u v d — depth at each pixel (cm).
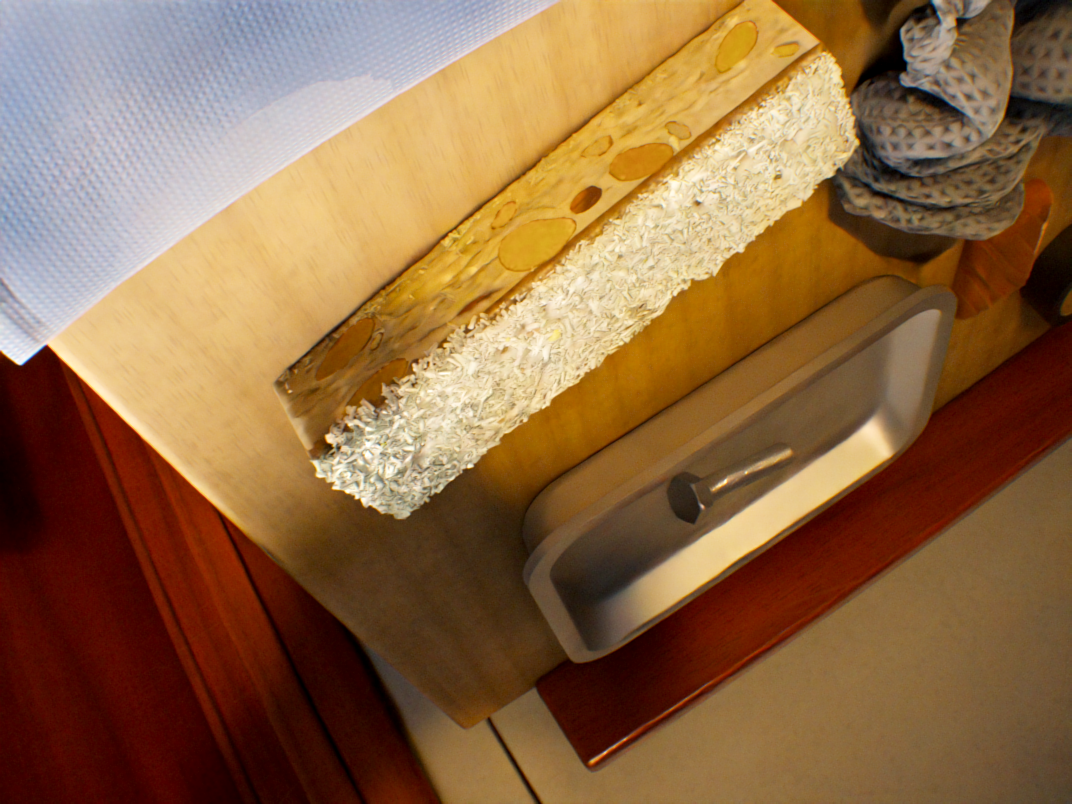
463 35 21.2
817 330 38.6
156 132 18.6
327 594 36.0
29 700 72.6
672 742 55.4
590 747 50.4
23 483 81.4
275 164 20.9
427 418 26.1
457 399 26.2
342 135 22.4
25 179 17.8
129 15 17.2
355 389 25.9
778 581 52.6
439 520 36.3
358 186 23.7
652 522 45.1
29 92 17.0
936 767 52.3
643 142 25.3
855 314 38.6
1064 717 52.1
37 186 18.0
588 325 26.7
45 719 71.7
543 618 47.4
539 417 34.9
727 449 43.8
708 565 47.5
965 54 26.6
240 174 20.5
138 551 75.9
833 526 53.4
